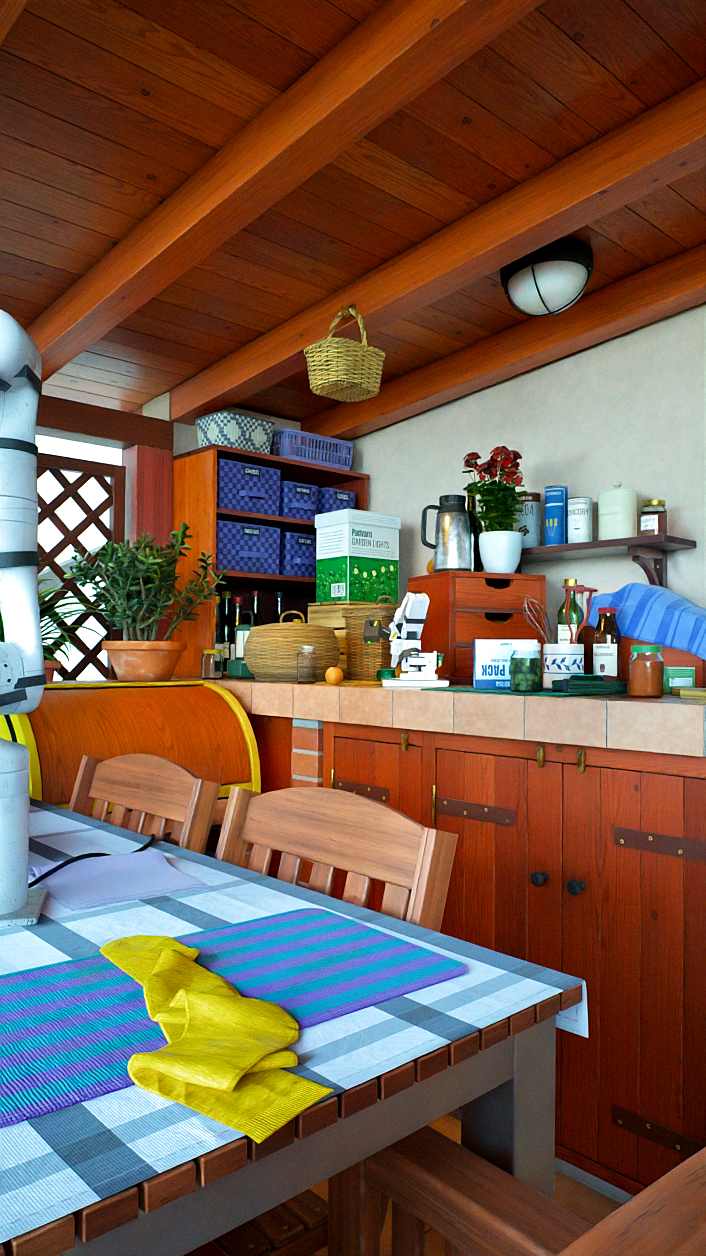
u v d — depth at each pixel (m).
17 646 1.072
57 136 1.752
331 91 1.554
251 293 2.475
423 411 3.254
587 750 1.774
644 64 1.633
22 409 1.115
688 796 1.610
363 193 2.016
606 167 1.834
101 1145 0.561
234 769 2.425
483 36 1.392
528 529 2.726
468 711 1.953
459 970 0.876
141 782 1.669
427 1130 0.840
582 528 2.584
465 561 2.580
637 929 1.680
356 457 3.528
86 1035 0.719
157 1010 0.761
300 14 1.473
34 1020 0.747
